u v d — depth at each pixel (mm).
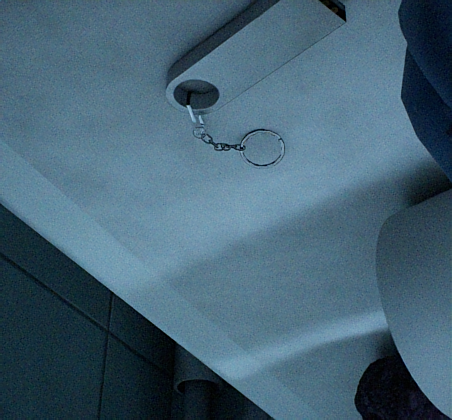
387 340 273
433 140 61
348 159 198
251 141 194
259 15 157
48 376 628
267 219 219
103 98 183
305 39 161
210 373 716
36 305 636
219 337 274
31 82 179
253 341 275
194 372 714
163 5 161
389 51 170
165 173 204
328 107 184
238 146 195
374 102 182
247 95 181
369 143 193
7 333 600
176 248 231
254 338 273
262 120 188
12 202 215
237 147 195
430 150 62
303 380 299
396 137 192
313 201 212
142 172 204
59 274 671
